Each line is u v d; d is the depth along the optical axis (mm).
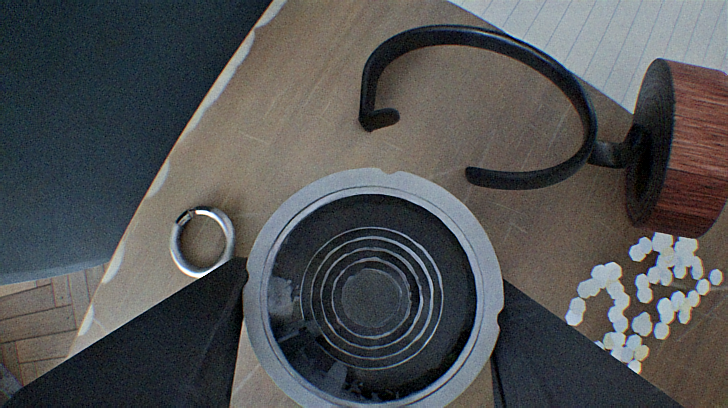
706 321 122
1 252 130
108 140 156
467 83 143
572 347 72
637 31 140
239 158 146
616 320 125
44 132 120
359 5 152
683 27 138
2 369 884
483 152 139
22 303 938
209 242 143
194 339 65
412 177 82
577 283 129
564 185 135
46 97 114
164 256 144
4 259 134
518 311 84
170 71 170
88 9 111
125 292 143
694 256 126
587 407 57
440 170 139
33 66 102
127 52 139
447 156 140
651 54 138
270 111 148
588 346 73
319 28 152
